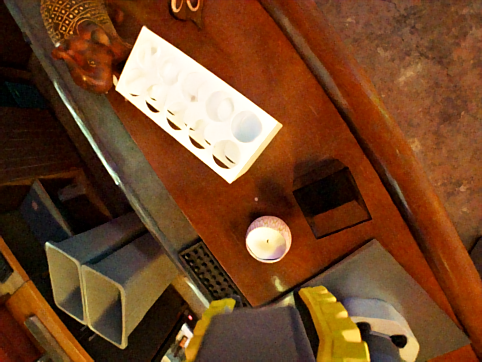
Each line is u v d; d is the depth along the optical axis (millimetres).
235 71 317
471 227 1134
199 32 317
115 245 1158
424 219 270
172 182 400
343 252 338
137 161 444
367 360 60
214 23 307
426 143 1110
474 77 965
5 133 1395
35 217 1585
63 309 1081
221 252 408
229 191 370
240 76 317
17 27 1548
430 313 304
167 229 465
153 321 1584
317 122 302
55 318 1092
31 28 448
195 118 259
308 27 254
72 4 244
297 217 346
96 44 265
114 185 1874
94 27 256
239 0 289
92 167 1907
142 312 1111
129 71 271
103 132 454
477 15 896
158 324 1602
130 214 1453
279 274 383
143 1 329
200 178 380
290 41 285
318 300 105
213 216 392
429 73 1024
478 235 1131
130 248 1112
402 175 265
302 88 296
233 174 263
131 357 1309
